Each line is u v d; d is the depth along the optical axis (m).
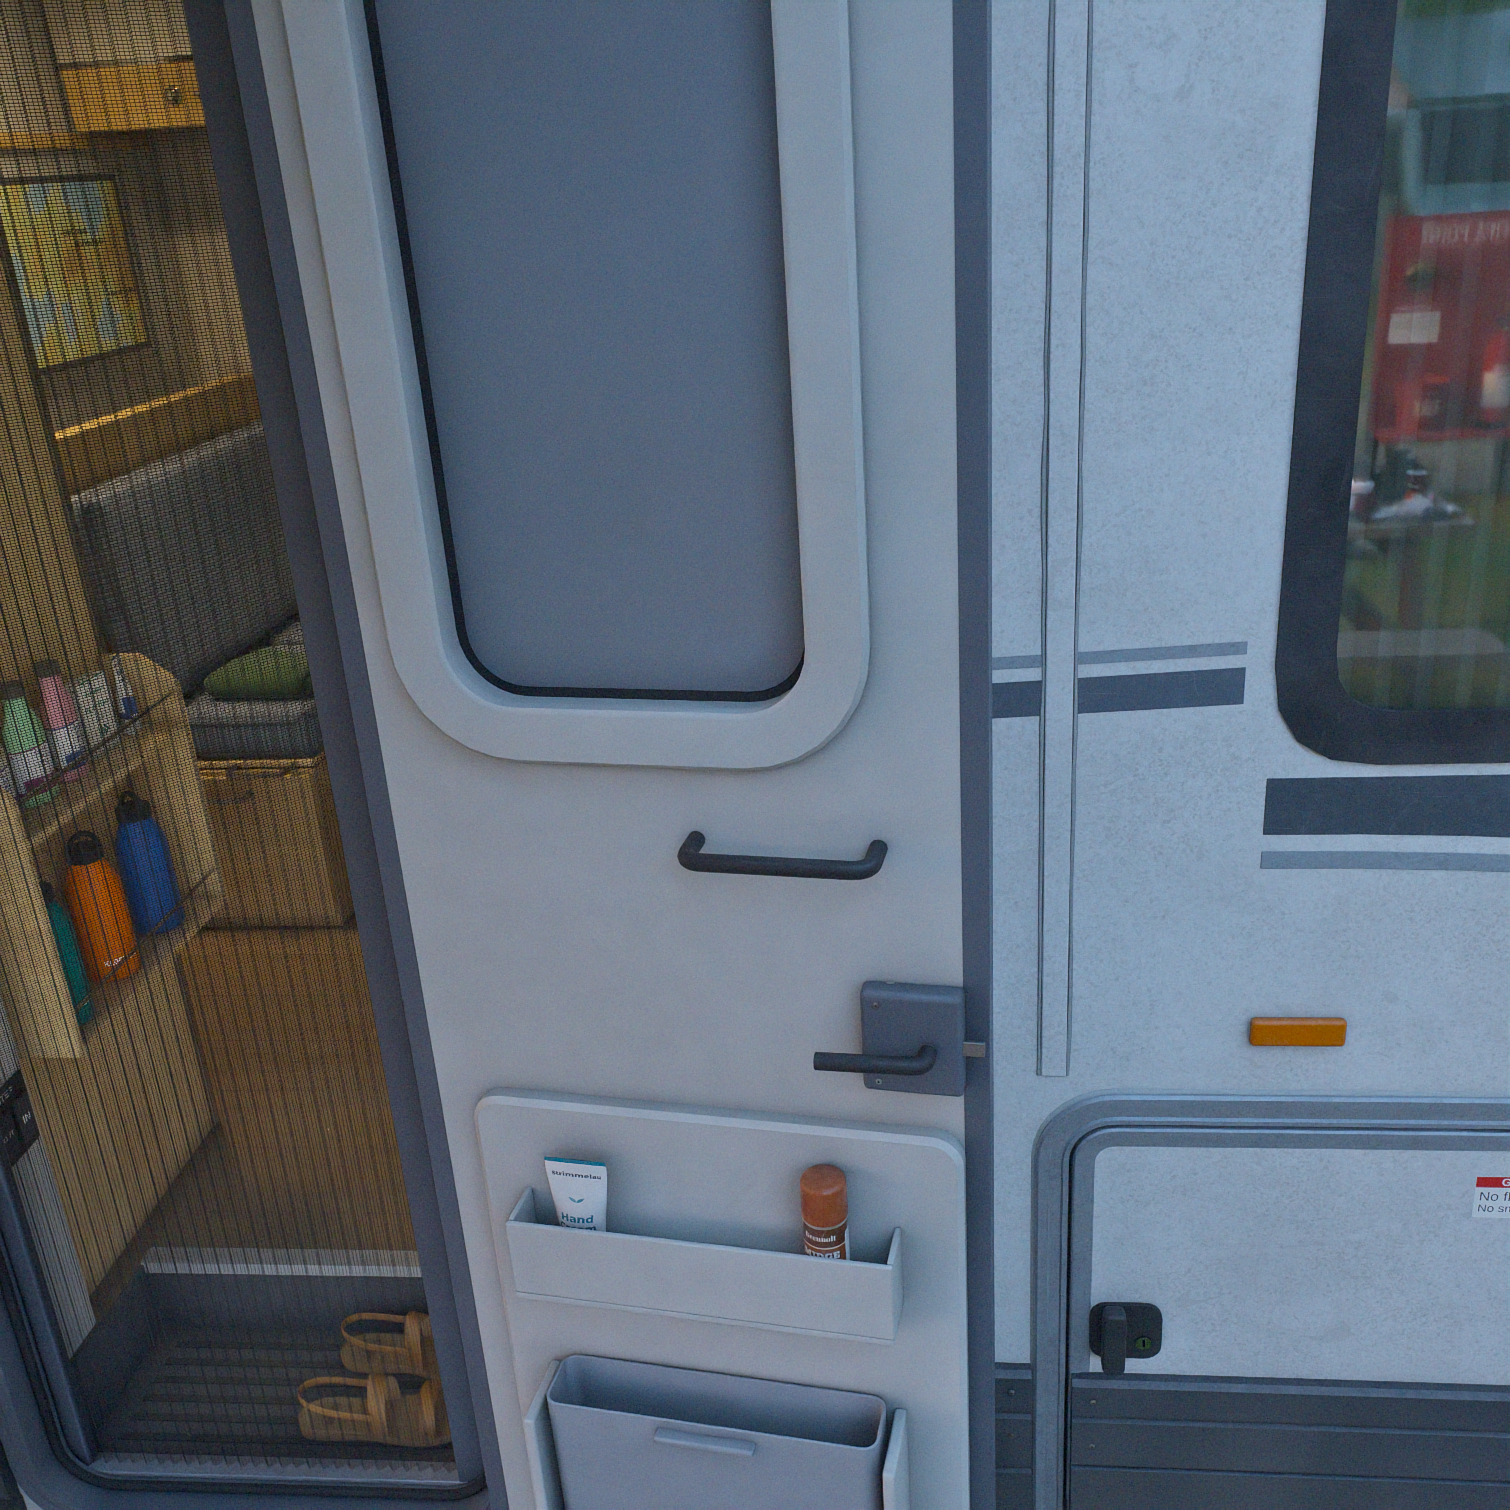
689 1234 1.425
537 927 1.353
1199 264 1.183
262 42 1.104
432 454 1.222
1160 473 1.248
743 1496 1.446
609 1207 1.436
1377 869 1.366
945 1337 1.399
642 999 1.357
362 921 1.539
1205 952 1.415
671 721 1.222
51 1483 1.847
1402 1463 1.594
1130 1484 1.641
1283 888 1.382
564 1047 1.399
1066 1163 1.512
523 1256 1.410
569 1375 1.519
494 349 1.176
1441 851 1.353
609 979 1.357
